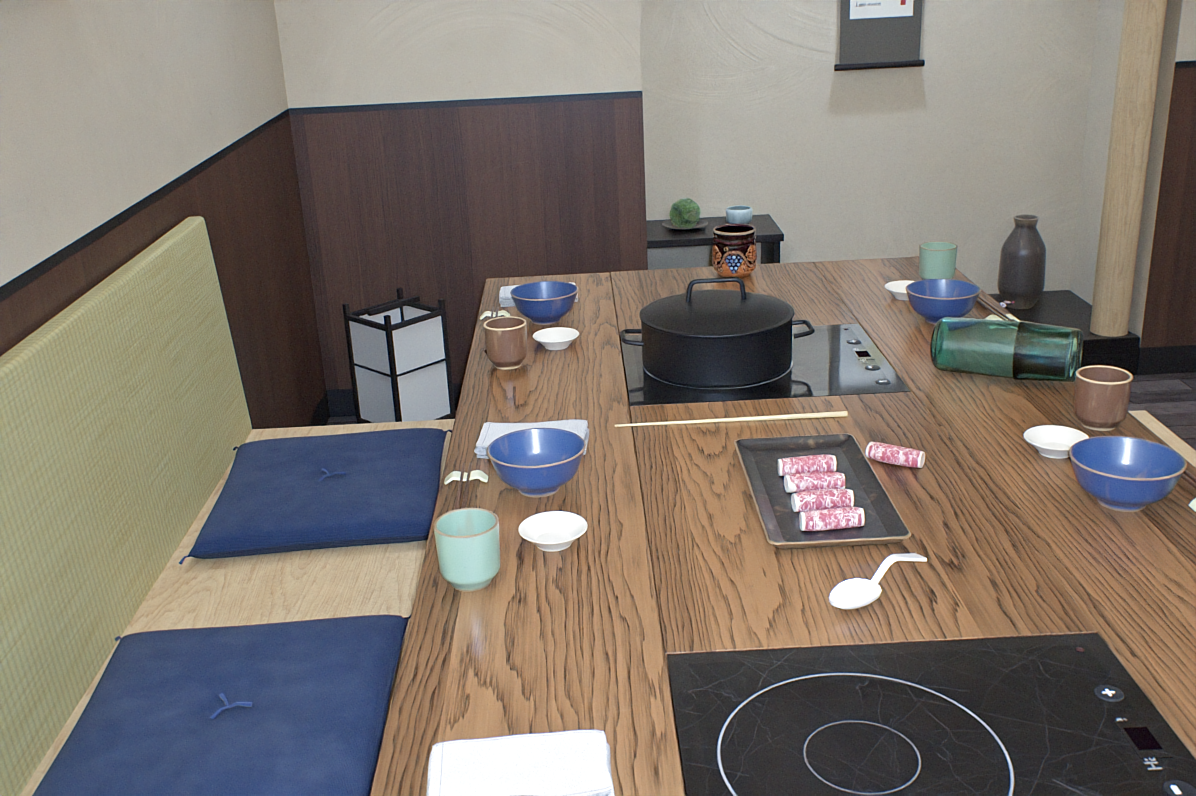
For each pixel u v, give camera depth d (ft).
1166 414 11.319
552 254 11.728
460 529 4.375
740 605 4.102
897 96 13.053
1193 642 3.779
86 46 6.596
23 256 5.715
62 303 6.112
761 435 5.465
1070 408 5.593
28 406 5.362
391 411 10.884
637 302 7.532
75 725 5.122
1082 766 3.256
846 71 12.949
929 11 12.754
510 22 10.968
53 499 5.497
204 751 4.838
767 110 13.073
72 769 4.781
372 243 11.651
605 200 11.554
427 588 4.310
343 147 11.326
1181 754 3.286
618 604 4.145
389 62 11.067
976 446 5.242
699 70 12.910
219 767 4.740
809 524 4.502
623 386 6.142
